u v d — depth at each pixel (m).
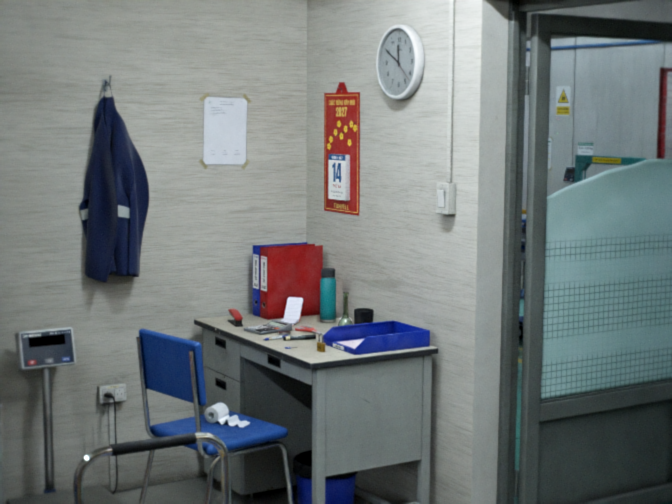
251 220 5.287
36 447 4.872
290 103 5.327
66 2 4.735
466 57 4.320
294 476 5.028
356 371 4.370
